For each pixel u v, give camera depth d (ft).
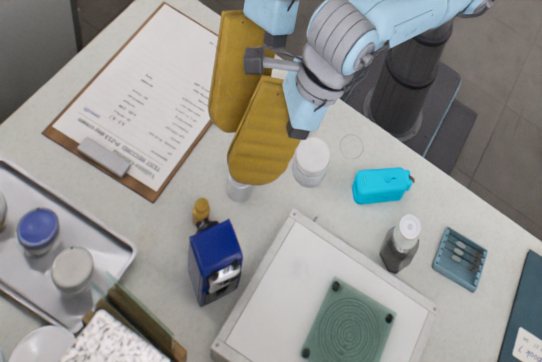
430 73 6.625
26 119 4.088
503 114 8.803
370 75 7.573
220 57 3.370
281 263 3.873
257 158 3.438
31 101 4.153
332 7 2.942
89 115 4.186
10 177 3.880
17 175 3.887
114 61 4.420
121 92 4.320
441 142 7.788
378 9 3.126
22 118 4.085
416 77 6.564
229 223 3.697
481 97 8.849
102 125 4.175
